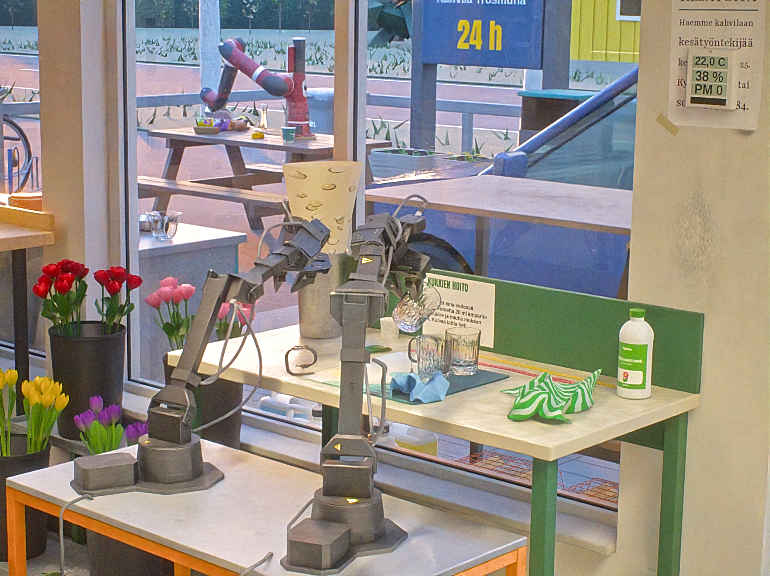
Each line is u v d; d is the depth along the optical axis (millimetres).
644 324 3192
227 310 3934
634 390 3201
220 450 3384
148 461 3126
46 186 4658
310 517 2940
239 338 3702
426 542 2843
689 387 3262
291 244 3420
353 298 2861
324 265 3590
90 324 4482
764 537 3220
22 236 4525
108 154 4592
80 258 4595
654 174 3274
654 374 3315
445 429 3032
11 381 4288
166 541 2846
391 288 3279
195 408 3152
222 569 2752
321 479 3197
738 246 3166
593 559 3509
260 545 2815
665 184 3259
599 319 3389
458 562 2747
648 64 3249
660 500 3370
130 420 4506
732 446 3236
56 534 4828
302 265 3435
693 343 3242
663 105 3238
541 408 3020
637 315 3189
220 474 3189
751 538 3235
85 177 4541
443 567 2722
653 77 3245
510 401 3175
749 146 3121
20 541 3189
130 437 3786
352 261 3849
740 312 3183
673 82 3213
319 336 3704
